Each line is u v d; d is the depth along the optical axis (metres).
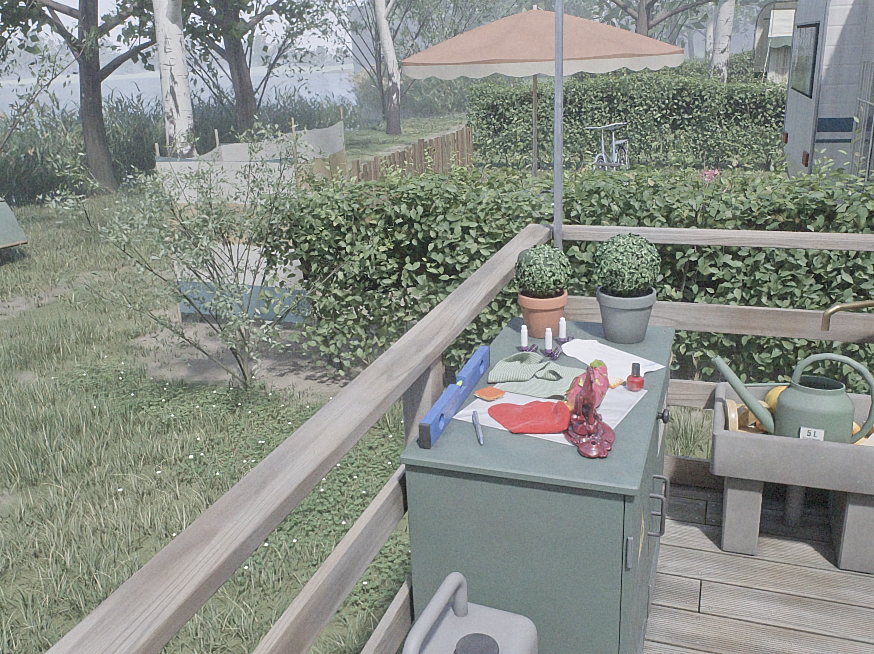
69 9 12.645
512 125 13.152
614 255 1.980
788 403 2.316
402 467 1.659
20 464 4.091
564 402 1.671
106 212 11.445
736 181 4.379
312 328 4.951
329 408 1.379
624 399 1.740
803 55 7.629
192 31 12.176
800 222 4.099
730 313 2.557
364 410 1.366
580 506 1.461
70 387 5.274
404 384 1.505
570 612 1.543
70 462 4.194
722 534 2.421
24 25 11.329
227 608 3.058
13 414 4.894
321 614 1.320
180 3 7.487
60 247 9.539
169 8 7.482
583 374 1.675
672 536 2.521
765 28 15.620
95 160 13.344
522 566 1.546
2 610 3.040
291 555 3.304
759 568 2.352
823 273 3.927
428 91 30.436
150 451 4.227
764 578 2.307
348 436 1.289
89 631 0.863
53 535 3.567
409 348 1.641
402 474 1.632
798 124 7.927
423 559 1.622
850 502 2.254
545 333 1.984
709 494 2.743
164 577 0.947
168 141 7.749
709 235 2.471
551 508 1.483
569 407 1.669
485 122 13.216
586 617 1.534
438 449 1.561
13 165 13.269
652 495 1.814
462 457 1.527
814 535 2.494
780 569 2.343
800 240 2.386
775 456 2.253
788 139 8.636
